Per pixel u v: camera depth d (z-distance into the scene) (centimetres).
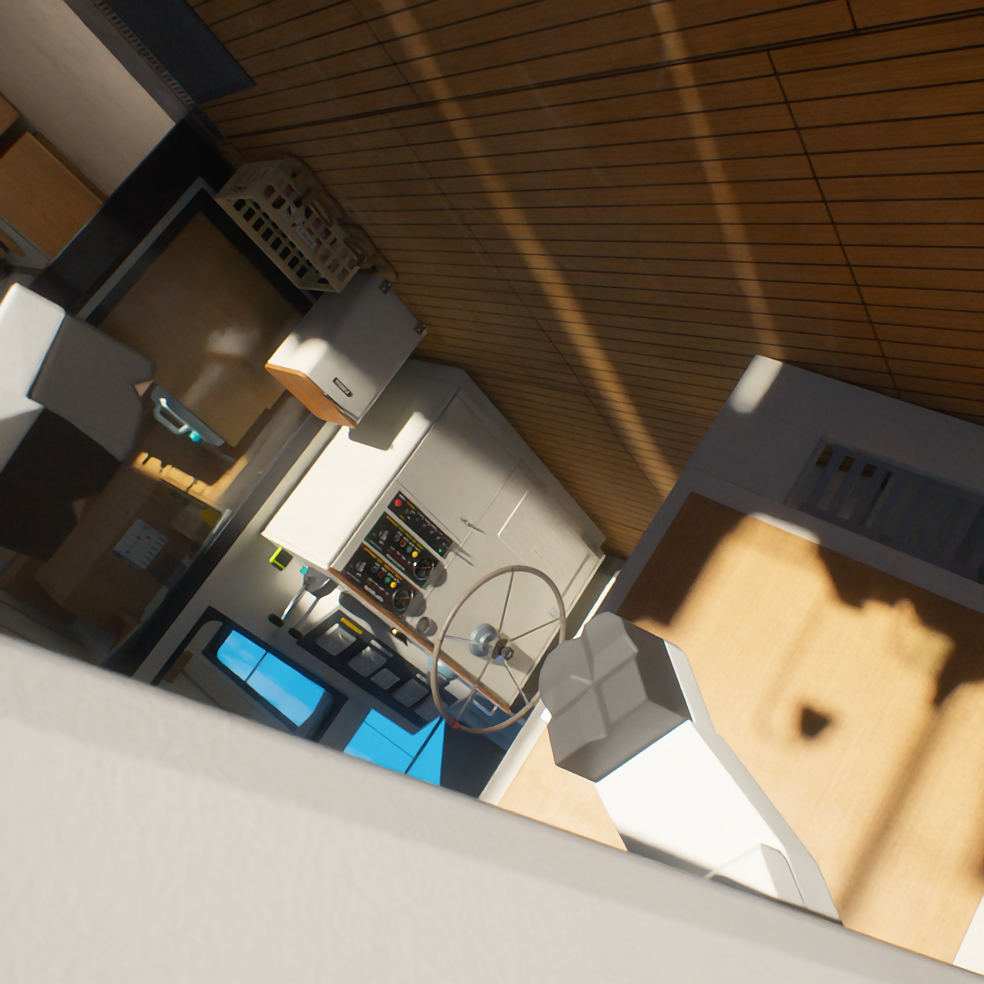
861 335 196.9
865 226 169.5
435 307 320.6
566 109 190.8
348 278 314.7
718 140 172.8
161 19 259.0
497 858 6.5
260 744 5.8
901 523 194.9
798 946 8.5
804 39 143.6
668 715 12.0
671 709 11.9
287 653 385.3
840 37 140.2
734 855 11.6
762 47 149.4
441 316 324.3
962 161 145.5
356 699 415.4
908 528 193.8
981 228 154.4
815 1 137.0
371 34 208.2
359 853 5.6
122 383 8.5
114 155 383.7
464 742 510.6
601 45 169.8
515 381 335.4
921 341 187.3
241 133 293.0
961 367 186.9
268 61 245.1
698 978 7.2
